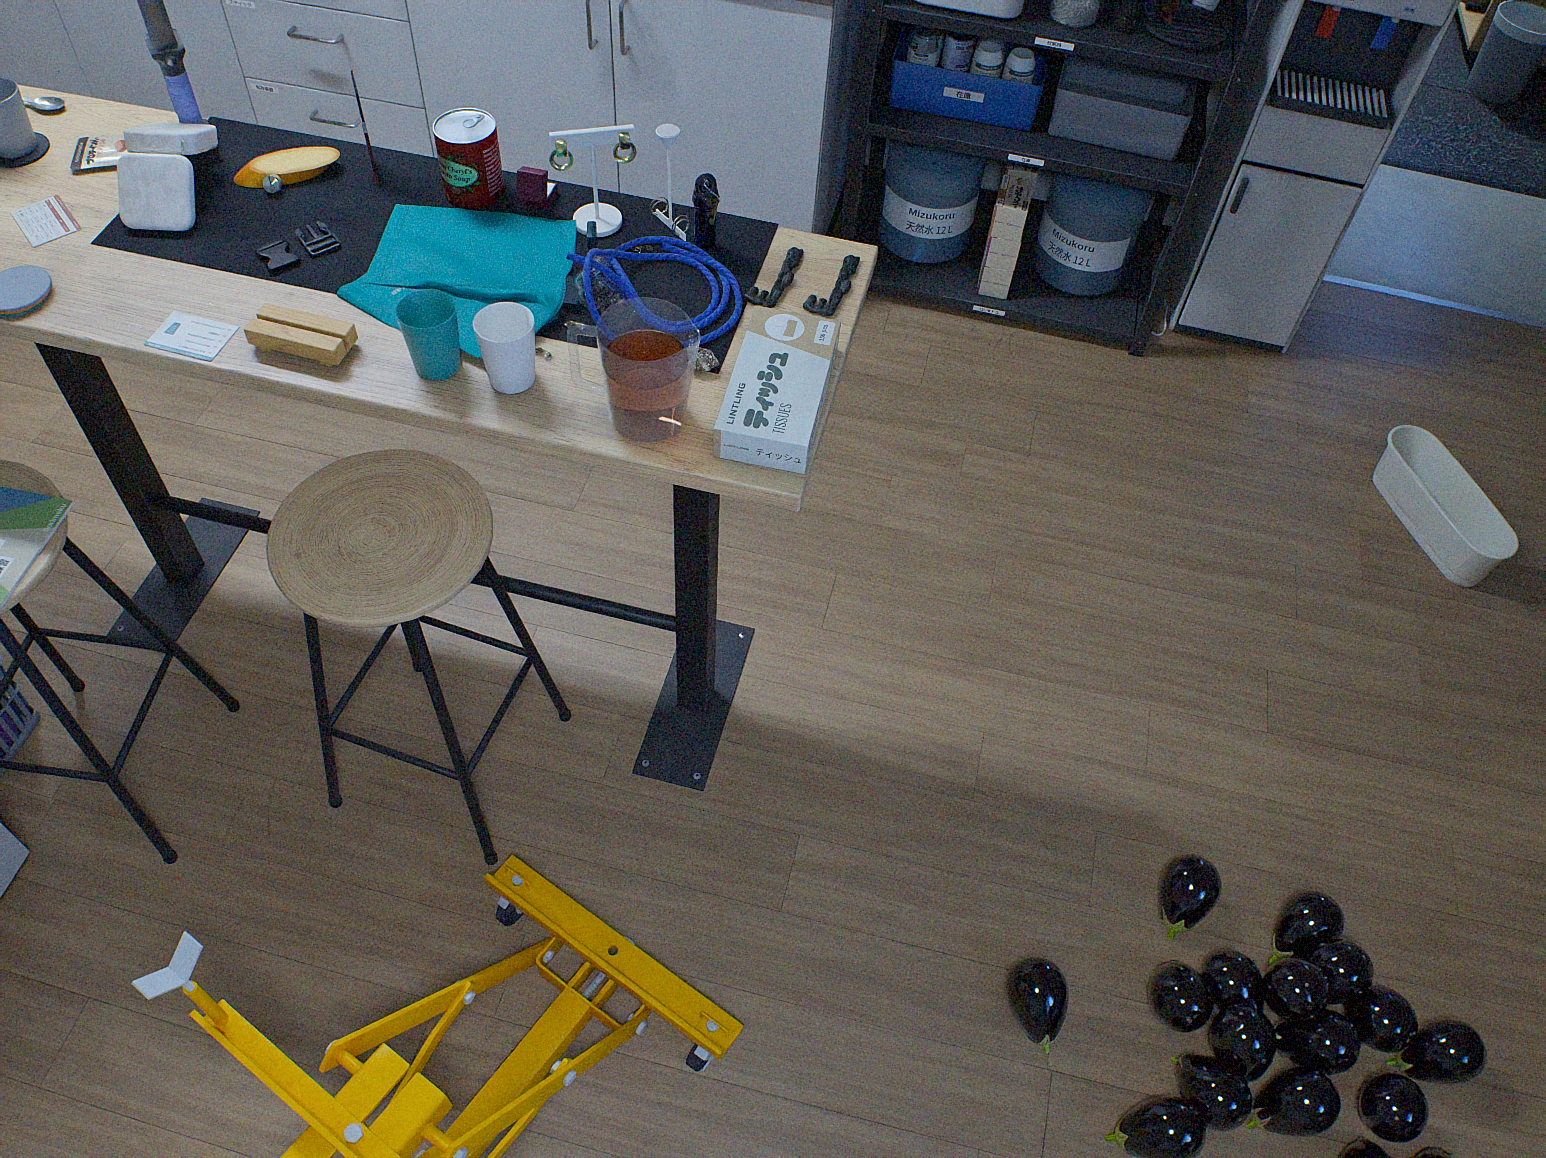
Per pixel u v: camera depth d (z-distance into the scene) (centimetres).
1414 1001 209.5
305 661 239.2
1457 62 407.1
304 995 200.2
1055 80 289.8
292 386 153.5
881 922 213.6
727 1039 190.3
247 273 165.4
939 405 291.6
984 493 275.5
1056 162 270.2
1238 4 262.3
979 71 268.6
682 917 212.2
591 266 157.1
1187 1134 184.2
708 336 161.1
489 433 151.3
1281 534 273.1
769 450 146.6
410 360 157.0
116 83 303.3
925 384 295.7
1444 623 260.3
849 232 298.3
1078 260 300.0
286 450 272.0
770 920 212.8
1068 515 272.9
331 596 166.7
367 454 182.6
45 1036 193.4
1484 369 311.4
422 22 269.5
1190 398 298.0
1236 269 291.0
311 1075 192.6
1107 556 266.4
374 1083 148.2
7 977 198.6
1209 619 257.5
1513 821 232.0
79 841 213.9
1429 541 269.5
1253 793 232.9
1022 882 219.5
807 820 224.7
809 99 261.9
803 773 230.5
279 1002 199.3
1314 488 282.2
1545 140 381.0
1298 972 195.0
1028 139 273.9
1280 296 293.7
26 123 176.1
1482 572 261.3
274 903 209.4
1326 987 194.5
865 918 213.9
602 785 226.7
